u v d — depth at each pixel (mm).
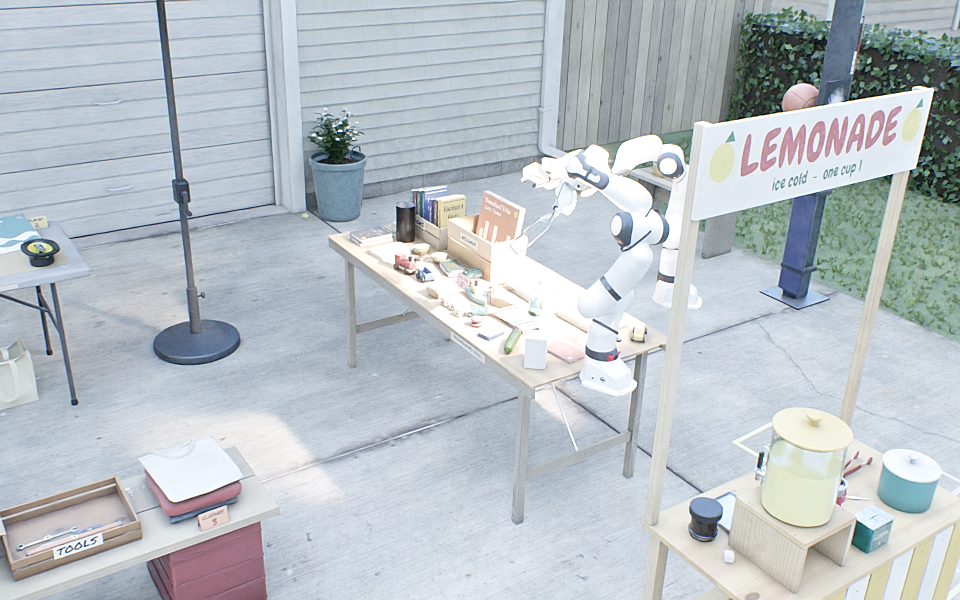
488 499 4110
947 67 7870
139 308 5722
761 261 6713
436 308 4144
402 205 4833
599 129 9173
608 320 3508
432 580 3637
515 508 3929
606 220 7393
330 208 7116
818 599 2498
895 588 2766
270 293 5975
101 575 3036
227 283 6094
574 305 4160
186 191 4901
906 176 2838
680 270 2424
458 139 7979
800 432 2448
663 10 9083
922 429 4737
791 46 9121
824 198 5867
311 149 7240
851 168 2635
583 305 3401
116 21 6337
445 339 5472
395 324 5629
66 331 5421
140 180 6821
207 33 6705
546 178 4178
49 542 3115
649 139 4009
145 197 6887
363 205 7542
